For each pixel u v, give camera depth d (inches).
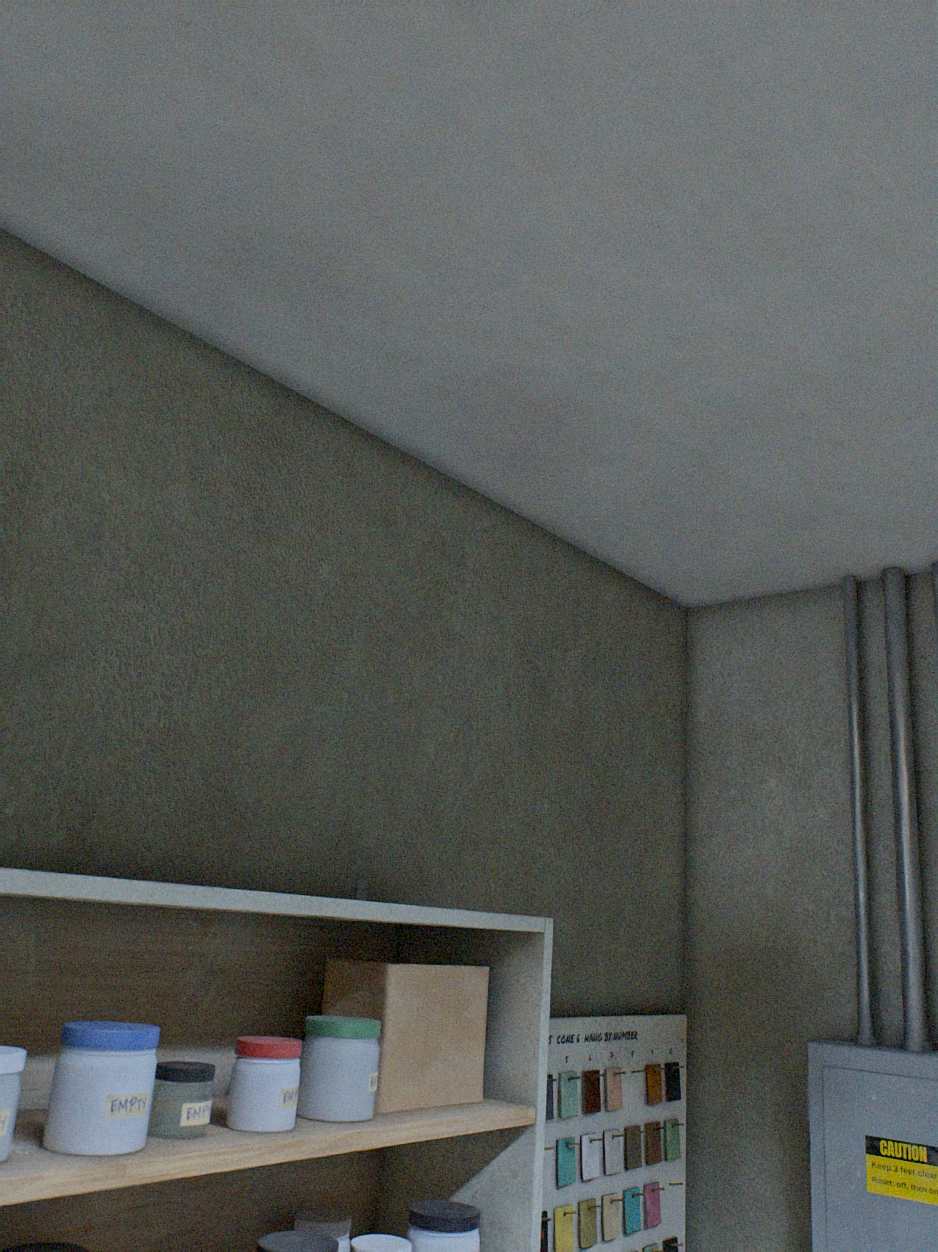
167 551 54.92
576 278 50.96
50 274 51.70
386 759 65.49
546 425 65.73
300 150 43.69
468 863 70.24
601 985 80.39
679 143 41.98
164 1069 42.17
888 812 83.18
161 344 56.32
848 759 86.22
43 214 48.78
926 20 35.80
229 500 58.53
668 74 38.70
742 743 92.37
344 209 47.12
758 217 45.91
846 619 87.20
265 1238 46.50
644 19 36.46
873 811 83.92
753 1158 82.86
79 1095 38.11
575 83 39.37
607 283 51.19
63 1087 38.43
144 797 52.01
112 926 49.46
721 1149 84.58
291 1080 44.92
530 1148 54.68
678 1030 85.82
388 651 66.89
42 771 48.11
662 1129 82.07
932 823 80.94
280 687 59.64
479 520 76.03
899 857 79.58
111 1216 47.60
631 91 39.58
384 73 39.48
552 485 74.36
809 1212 79.33
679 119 40.77
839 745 86.98
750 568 87.95
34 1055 45.84
